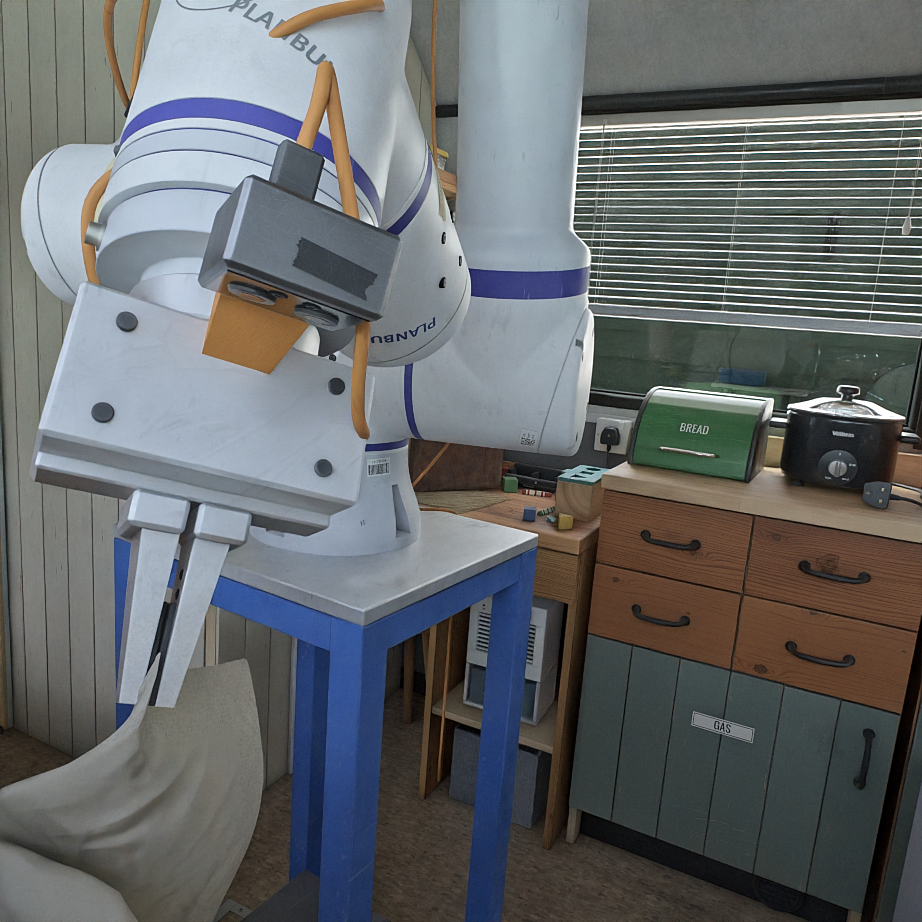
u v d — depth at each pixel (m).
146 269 0.262
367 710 0.690
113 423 0.220
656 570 1.539
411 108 0.333
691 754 1.557
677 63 1.737
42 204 0.420
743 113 1.751
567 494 1.701
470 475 1.888
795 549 1.413
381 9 0.290
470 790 1.837
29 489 1.851
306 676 1.144
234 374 0.243
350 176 0.211
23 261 1.747
